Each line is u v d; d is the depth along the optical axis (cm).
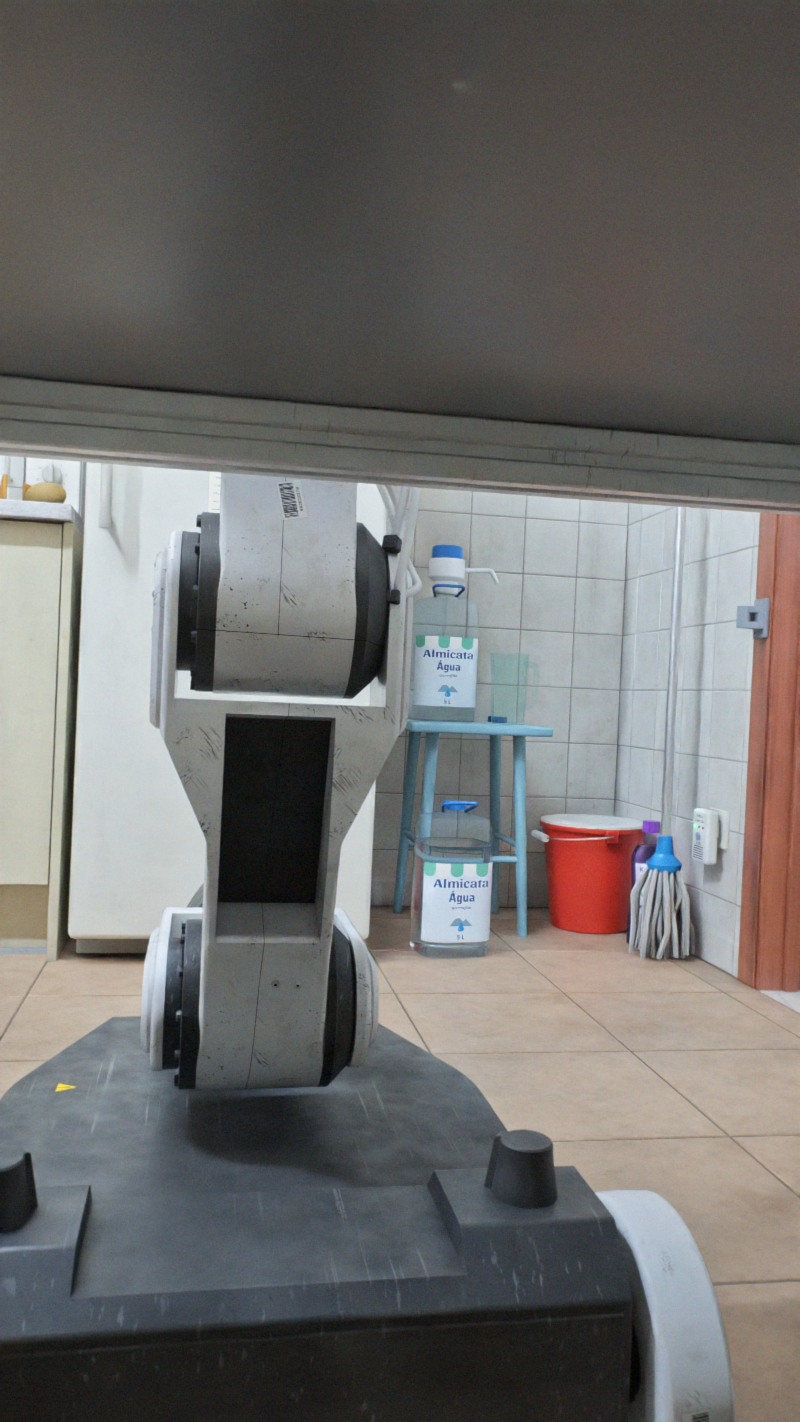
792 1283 104.0
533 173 33.1
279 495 79.9
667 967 227.5
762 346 47.8
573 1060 165.4
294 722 83.0
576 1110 145.2
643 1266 70.4
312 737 83.7
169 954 89.3
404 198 35.1
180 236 38.9
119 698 206.7
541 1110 144.6
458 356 50.9
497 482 62.1
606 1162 129.2
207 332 49.1
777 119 29.6
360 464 60.5
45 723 209.2
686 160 32.0
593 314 44.8
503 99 29.2
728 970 224.5
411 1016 184.4
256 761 83.8
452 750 282.2
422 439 61.8
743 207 34.8
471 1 25.2
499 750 272.5
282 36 26.8
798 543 211.5
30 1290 62.8
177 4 25.8
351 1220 73.4
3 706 207.8
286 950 84.8
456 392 56.9
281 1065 87.5
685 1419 66.0
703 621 242.4
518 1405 66.4
